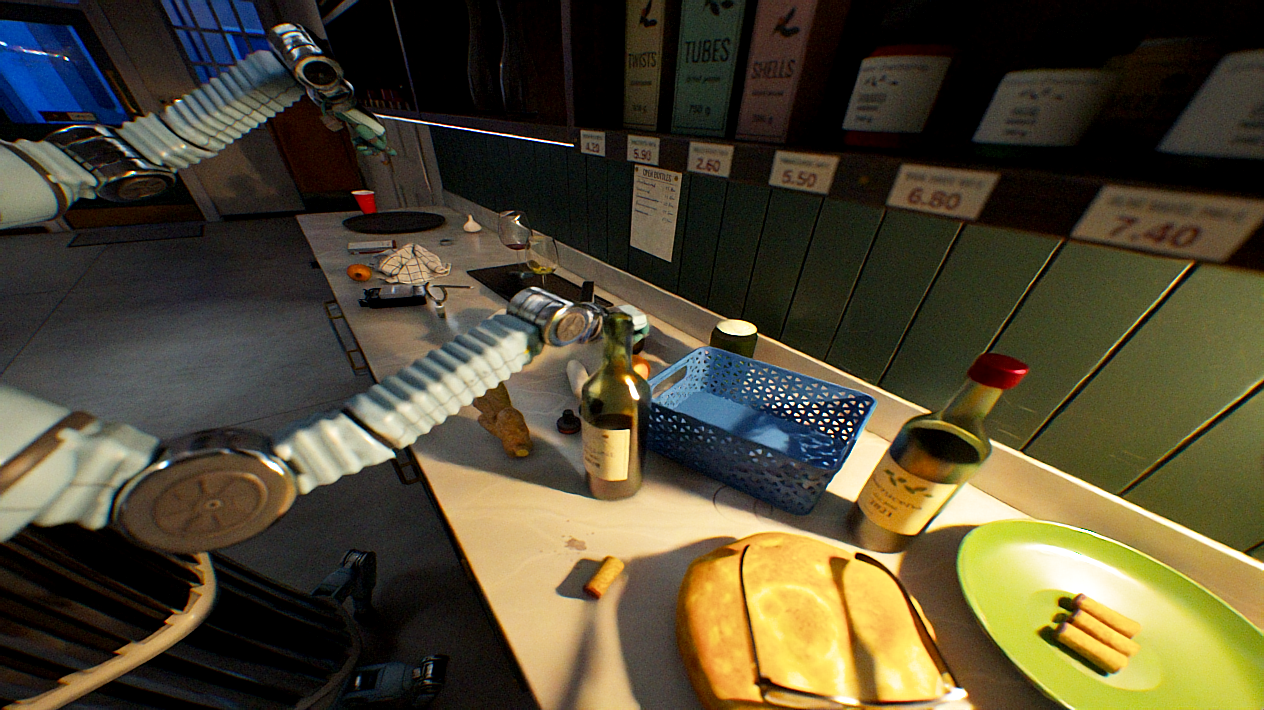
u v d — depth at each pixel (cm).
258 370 227.4
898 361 63.6
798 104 39.9
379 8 122.9
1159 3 35.7
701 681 36.1
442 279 124.5
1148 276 41.4
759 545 46.5
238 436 35.5
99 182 60.4
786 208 68.9
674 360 88.9
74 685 52.1
